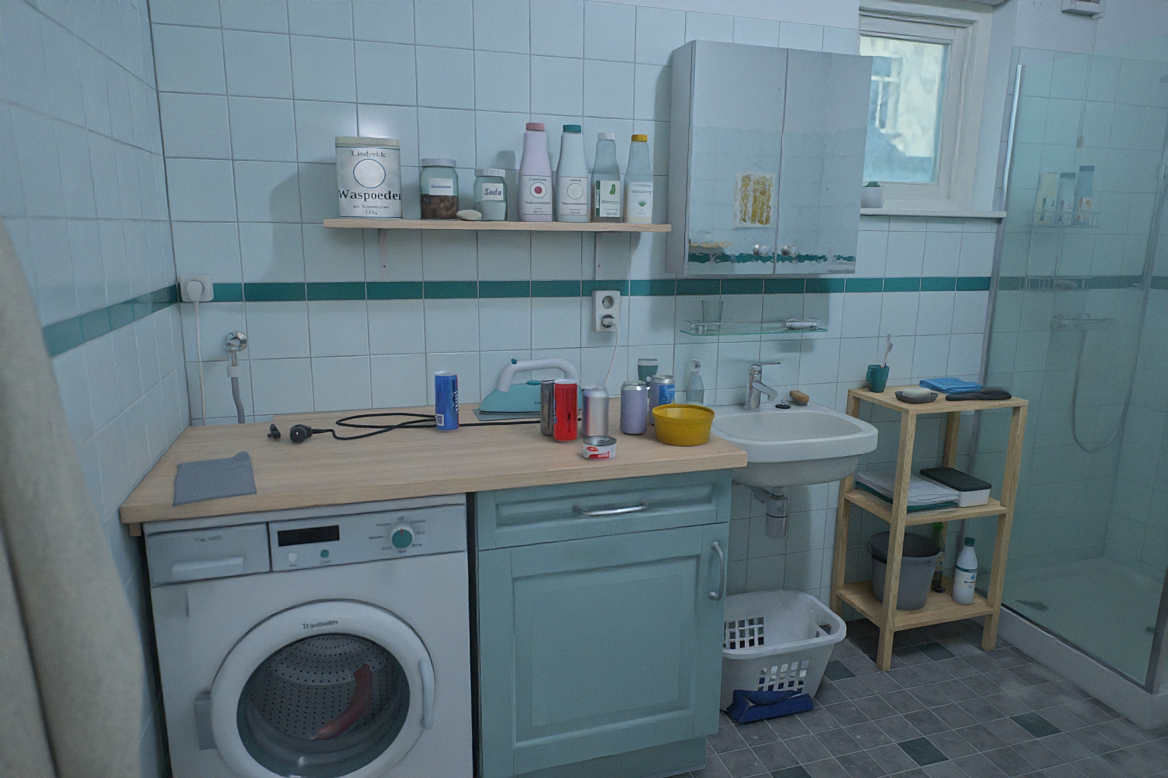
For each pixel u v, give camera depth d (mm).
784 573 2593
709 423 1747
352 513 1495
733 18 2139
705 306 2295
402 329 2036
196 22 1752
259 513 1439
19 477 695
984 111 2561
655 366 2045
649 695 1795
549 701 1715
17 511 699
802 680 2281
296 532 1464
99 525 782
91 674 748
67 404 1129
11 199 980
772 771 1964
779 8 2175
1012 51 2443
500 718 1684
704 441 1753
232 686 1447
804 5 2196
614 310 2166
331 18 1834
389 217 1813
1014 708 2236
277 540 1457
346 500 1444
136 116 1576
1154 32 2602
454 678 1635
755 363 2282
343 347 1999
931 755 2030
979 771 1972
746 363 2378
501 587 1619
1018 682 2366
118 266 1406
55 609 722
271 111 1836
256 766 1498
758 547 2536
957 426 2645
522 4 1960
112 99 1421
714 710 1861
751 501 2491
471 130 1985
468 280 2064
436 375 1803
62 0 1195
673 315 2269
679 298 2263
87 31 1303
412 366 2064
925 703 2254
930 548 2559
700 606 1786
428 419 1911
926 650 2540
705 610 1792
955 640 2605
